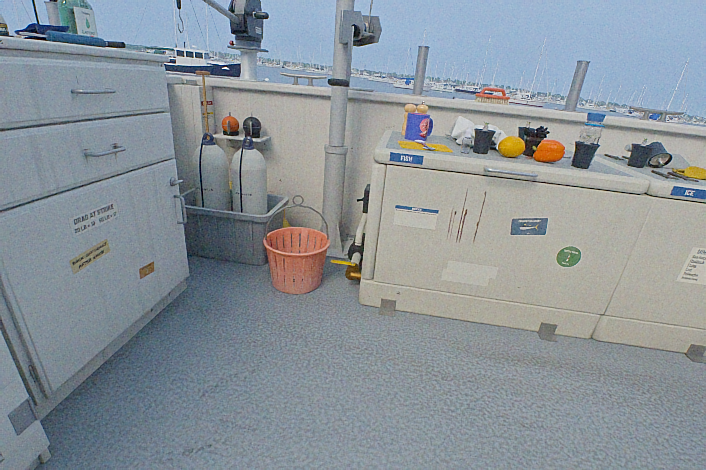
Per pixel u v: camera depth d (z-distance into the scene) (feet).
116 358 3.388
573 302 4.096
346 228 6.644
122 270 3.249
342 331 4.065
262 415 2.963
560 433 3.018
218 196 5.295
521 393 3.410
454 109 5.544
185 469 2.491
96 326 3.021
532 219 3.786
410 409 3.144
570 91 5.392
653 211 3.558
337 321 4.228
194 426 2.810
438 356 3.808
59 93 2.403
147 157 3.376
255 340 3.804
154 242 3.652
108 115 2.869
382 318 4.355
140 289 3.531
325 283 4.998
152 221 3.577
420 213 3.954
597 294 4.011
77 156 2.620
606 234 3.727
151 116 3.371
